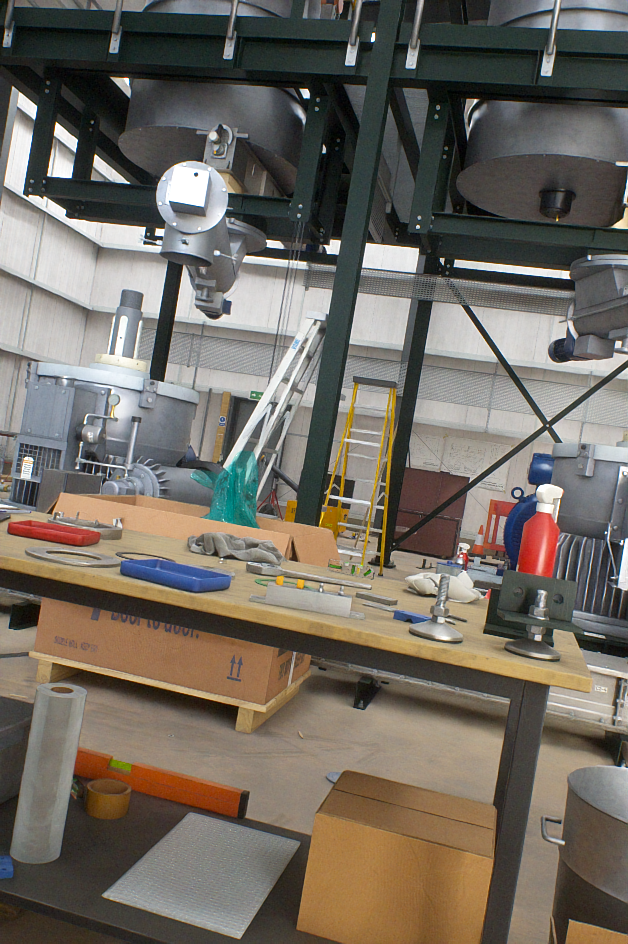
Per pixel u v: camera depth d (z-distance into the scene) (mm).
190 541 1867
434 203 7150
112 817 1774
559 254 6871
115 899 1467
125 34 6692
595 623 4329
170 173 5302
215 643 3225
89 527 1779
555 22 5832
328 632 1242
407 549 13625
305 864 1715
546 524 1749
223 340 16094
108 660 3320
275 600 1317
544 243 6226
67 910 1411
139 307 5509
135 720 3112
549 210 7109
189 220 5310
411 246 10384
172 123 7140
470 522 15592
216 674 3219
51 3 12743
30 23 6836
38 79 7672
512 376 10041
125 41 6707
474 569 6095
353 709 3744
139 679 3277
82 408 4864
